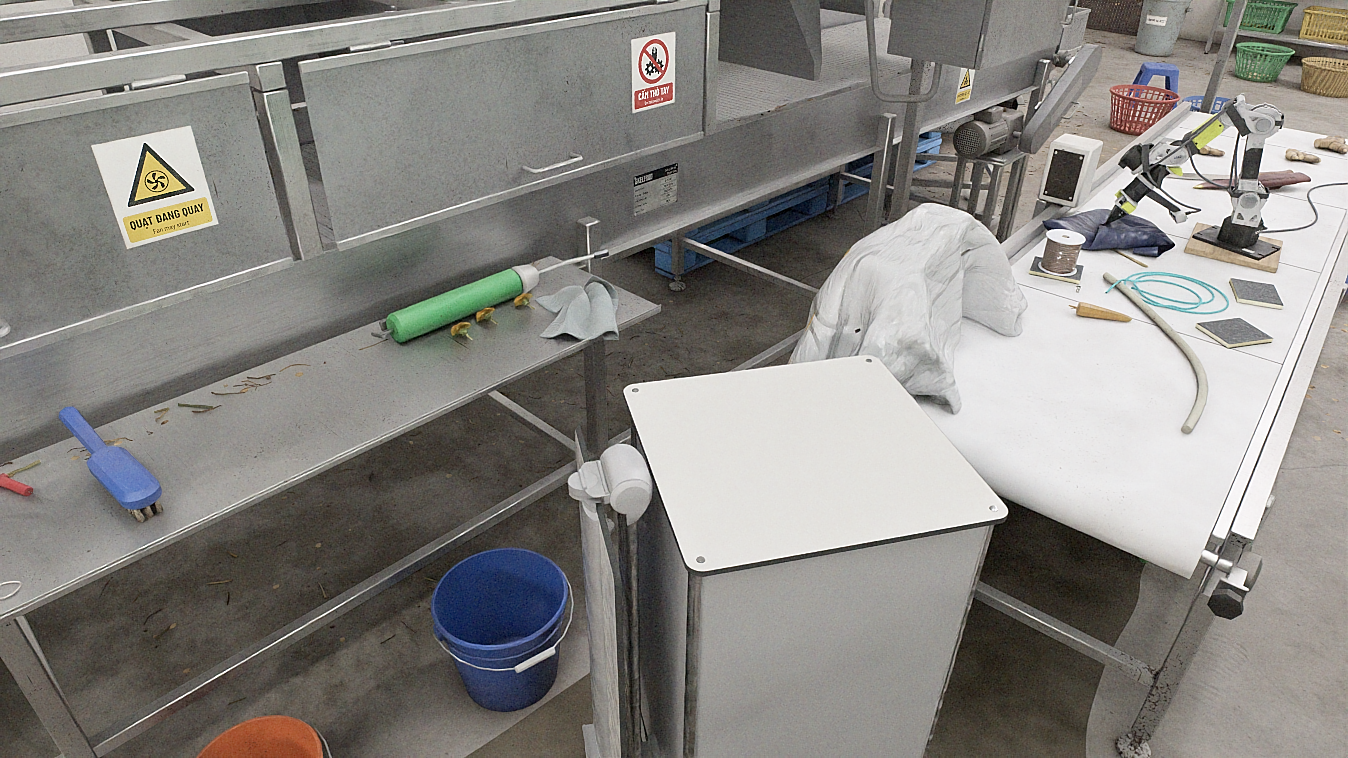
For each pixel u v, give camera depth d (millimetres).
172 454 1236
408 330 1491
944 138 5531
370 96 1383
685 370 3091
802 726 1314
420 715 1869
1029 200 4600
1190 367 1767
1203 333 1891
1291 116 6170
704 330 3342
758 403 1358
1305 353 1763
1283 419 1558
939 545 1163
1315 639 2071
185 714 1859
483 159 1590
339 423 1307
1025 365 1765
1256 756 1801
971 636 2075
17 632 1308
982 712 1893
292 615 2102
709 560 1063
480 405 2887
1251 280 2128
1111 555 2315
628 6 2688
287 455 1238
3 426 1223
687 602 1123
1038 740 1834
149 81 1142
